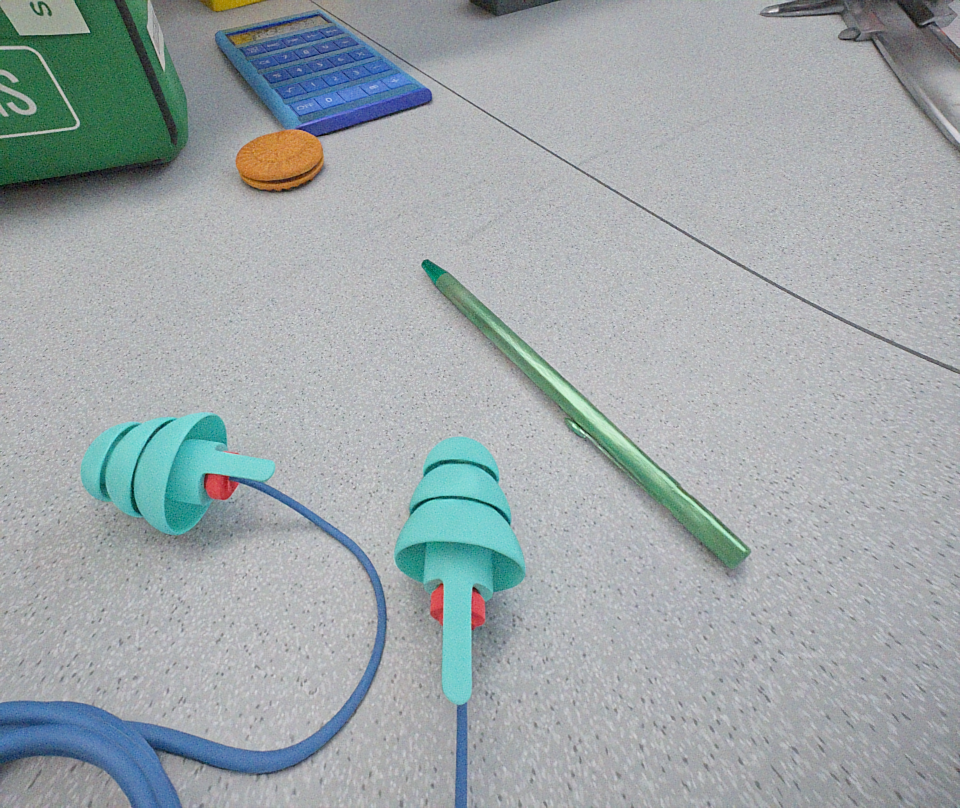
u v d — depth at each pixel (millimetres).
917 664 136
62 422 184
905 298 204
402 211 259
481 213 254
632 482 158
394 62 387
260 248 244
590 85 342
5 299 229
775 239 229
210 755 124
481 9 453
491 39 406
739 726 126
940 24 339
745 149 278
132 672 135
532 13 438
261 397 186
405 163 290
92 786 127
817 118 293
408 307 212
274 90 340
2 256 250
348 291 221
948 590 145
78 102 255
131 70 253
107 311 221
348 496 159
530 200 259
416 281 223
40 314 222
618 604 137
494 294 215
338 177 283
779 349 189
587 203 254
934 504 156
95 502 164
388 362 193
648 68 353
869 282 210
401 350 197
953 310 200
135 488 142
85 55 244
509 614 136
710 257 223
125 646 139
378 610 137
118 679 135
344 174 285
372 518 154
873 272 213
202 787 123
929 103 286
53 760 130
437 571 124
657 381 182
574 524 150
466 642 113
